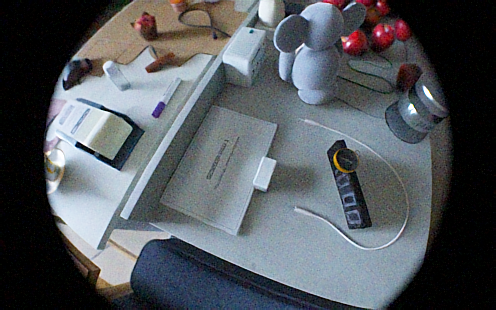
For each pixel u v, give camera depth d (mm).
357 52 473
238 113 419
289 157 383
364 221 273
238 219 325
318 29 289
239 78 436
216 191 347
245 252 313
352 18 301
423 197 338
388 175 361
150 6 675
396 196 342
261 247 315
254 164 367
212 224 323
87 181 371
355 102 439
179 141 352
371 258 299
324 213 336
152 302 376
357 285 282
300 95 419
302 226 328
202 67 500
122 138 366
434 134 1227
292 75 395
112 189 363
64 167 363
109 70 408
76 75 500
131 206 280
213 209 333
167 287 387
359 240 313
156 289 386
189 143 393
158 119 432
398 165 369
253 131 398
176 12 633
